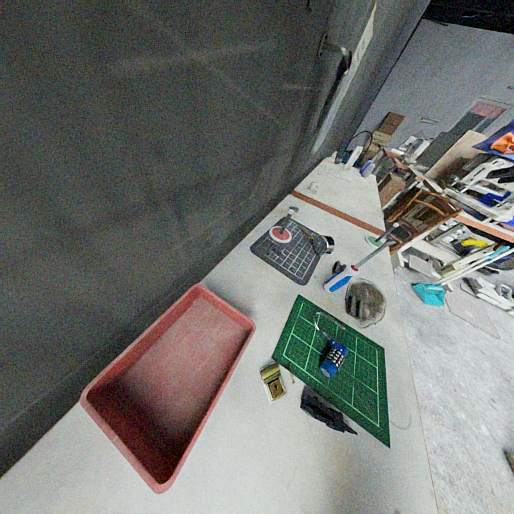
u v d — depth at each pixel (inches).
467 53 135.38
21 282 4.90
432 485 9.04
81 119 4.29
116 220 6.43
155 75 5.18
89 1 3.53
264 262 17.80
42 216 4.58
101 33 3.88
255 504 7.42
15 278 4.75
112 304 8.44
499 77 134.86
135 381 9.18
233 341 11.66
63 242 5.30
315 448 9.03
